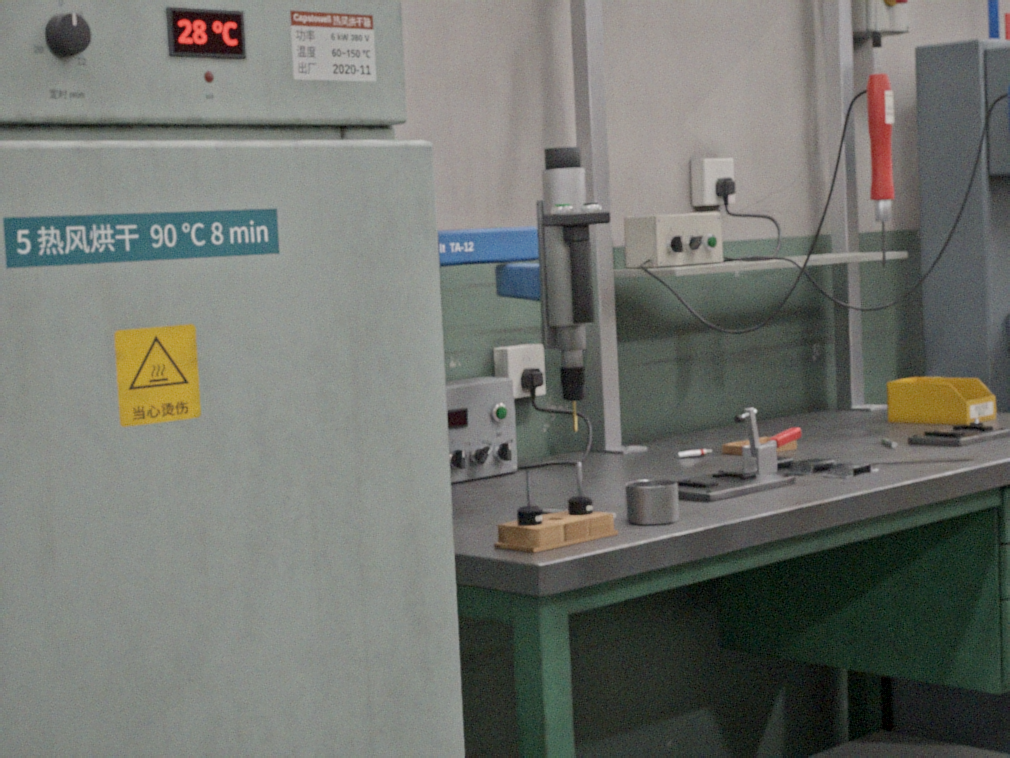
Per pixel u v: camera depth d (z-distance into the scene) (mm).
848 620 3171
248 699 1832
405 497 1968
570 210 2499
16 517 1652
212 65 1839
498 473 2960
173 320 1761
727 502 2570
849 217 3678
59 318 1677
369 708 1940
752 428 2743
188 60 1819
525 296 2748
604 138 3184
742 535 2424
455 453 2880
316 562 1887
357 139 1994
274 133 1918
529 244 2915
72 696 1695
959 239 3813
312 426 1879
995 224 3791
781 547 2547
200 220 1779
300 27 1912
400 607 1966
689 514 2481
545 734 2230
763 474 2746
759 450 2739
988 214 3772
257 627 1838
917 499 2702
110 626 1721
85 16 1739
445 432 2005
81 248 1690
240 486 1819
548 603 2228
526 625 2235
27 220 1652
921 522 2781
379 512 1943
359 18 1966
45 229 1664
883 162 2945
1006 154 3729
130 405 1730
